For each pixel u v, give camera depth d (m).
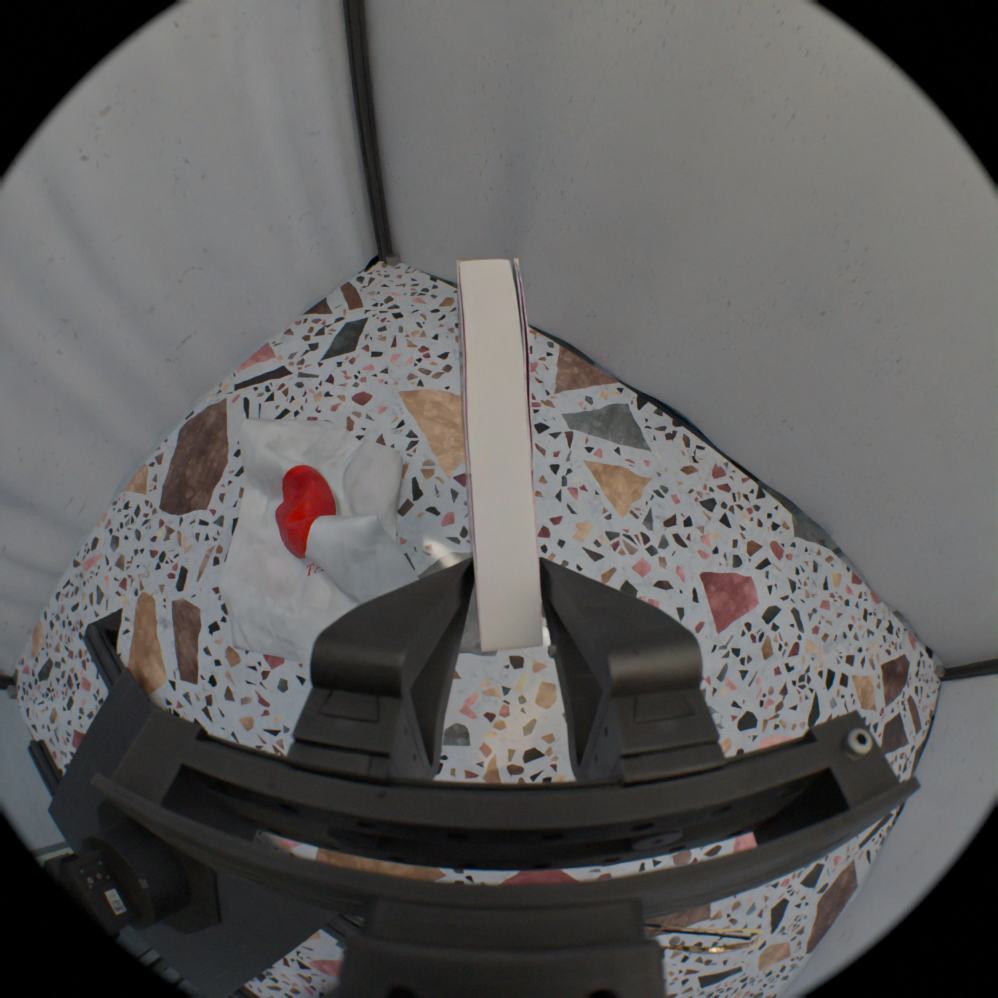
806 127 0.157
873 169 0.142
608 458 0.494
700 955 0.228
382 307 0.580
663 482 0.486
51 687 0.298
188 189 0.279
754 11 0.092
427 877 0.290
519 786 0.054
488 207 0.453
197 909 0.193
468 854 0.057
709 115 0.200
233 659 0.368
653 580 0.436
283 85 0.261
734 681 0.390
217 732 0.331
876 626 0.416
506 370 0.130
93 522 0.402
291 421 0.443
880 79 0.075
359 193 0.504
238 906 0.215
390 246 0.604
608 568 0.439
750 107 0.172
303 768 0.052
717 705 0.379
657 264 0.366
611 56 0.199
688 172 0.260
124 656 0.345
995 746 0.174
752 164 0.216
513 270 0.141
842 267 0.228
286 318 0.551
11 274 0.146
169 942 0.153
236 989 0.142
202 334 0.438
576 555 0.443
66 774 0.227
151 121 0.176
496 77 0.276
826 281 0.251
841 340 0.277
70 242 0.194
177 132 0.210
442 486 0.466
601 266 0.423
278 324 0.544
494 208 0.449
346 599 0.396
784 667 0.396
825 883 0.252
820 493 0.438
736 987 0.183
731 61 0.145
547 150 0.325
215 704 0.344
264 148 0.320
